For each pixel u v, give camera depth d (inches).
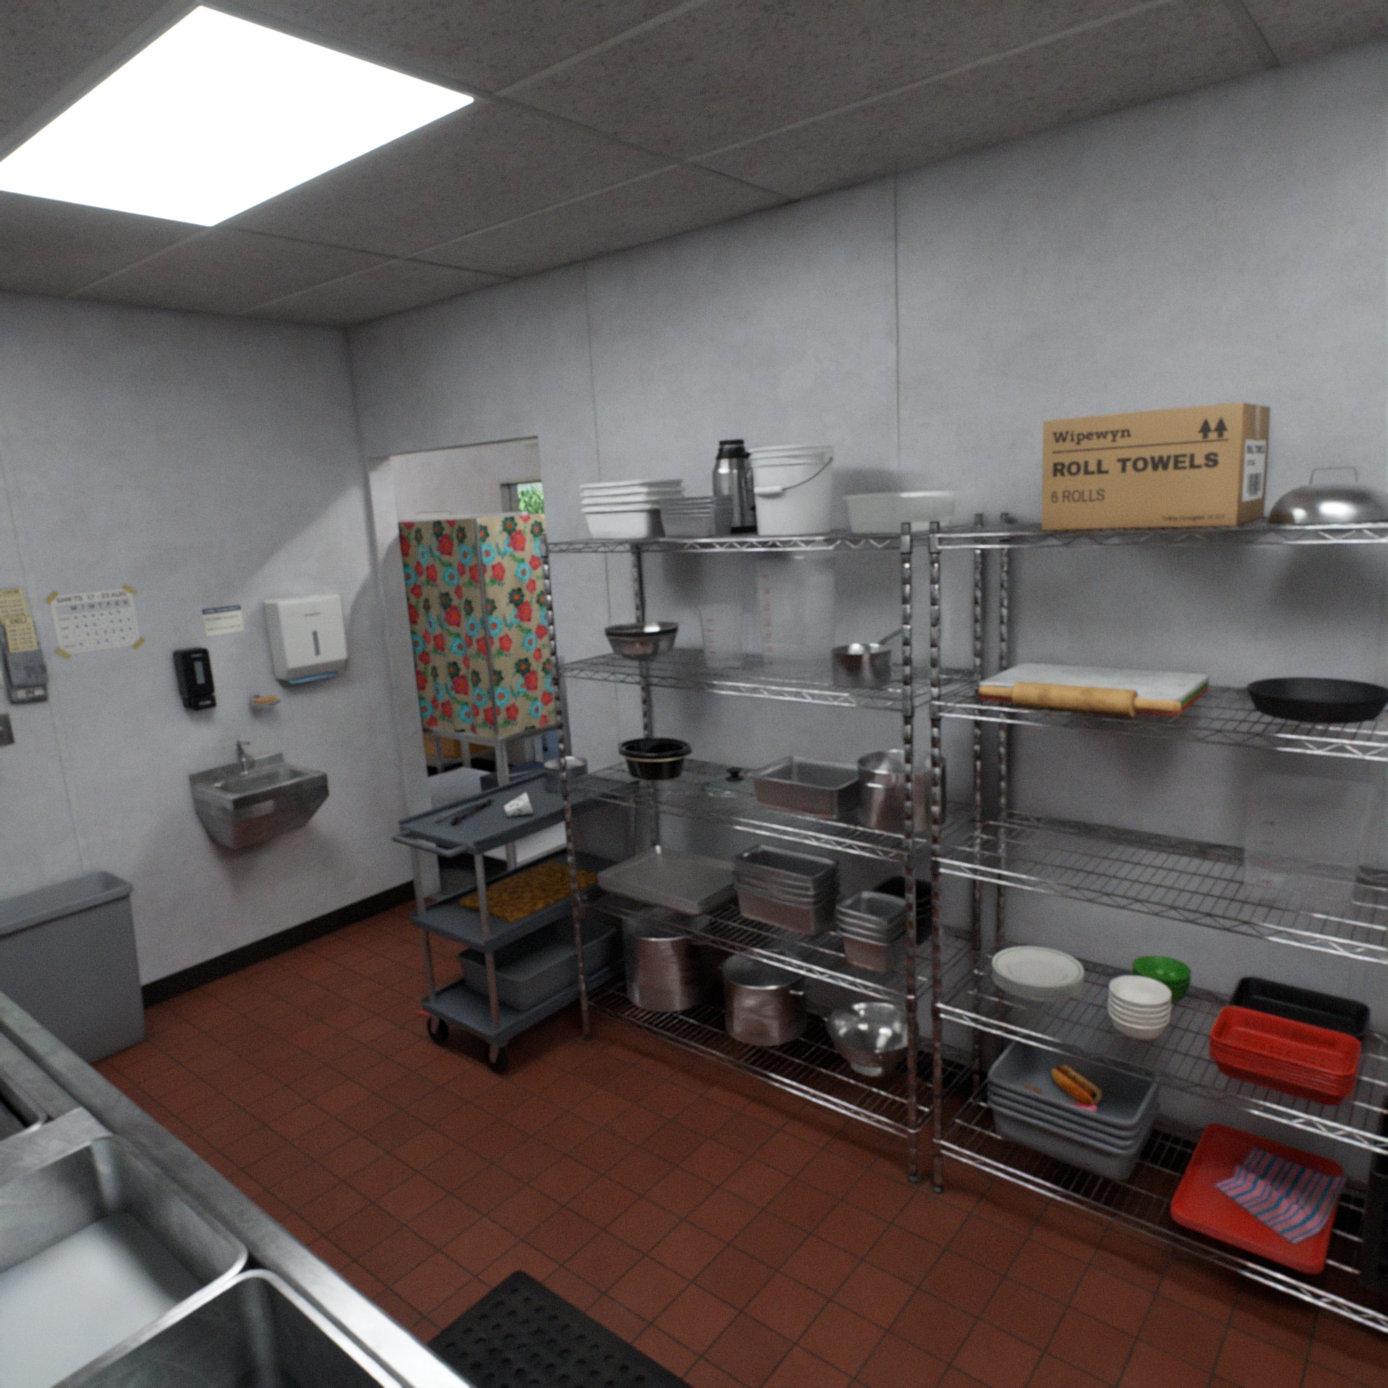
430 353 157.36
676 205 110.75
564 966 137.76
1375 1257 80.51
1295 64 80.78
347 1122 122.21
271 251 120.02
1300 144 81.61
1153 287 90.54
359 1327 46.79
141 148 84.61
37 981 132.21
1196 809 97.19
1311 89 80.44
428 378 158.91
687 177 101.28
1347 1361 82.01
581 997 136.37
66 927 134.14
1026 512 102.03
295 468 165.44
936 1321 88.25
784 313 115.39
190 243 114.64
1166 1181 103.95
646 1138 115.84
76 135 81.04
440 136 86.35
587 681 149.26
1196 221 87.37
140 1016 143.60
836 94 82.16
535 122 84.43
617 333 132.04
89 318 139.70
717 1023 140.17
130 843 150.23
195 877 158.41
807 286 112.81
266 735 165.61
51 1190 60.60
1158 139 87.97
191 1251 56.99
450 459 263.50
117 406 143.50
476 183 99.35
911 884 98.86
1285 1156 96.28
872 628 116.26
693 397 126.15
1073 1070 105.48
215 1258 54.56
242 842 154.80
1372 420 82.21
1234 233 85.75
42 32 64.50
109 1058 140.21
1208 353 88.79
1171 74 82.03
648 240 125.03
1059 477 84.82
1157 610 95.83
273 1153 117.05
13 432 133.81
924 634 112.13
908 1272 93.92
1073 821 104.46
